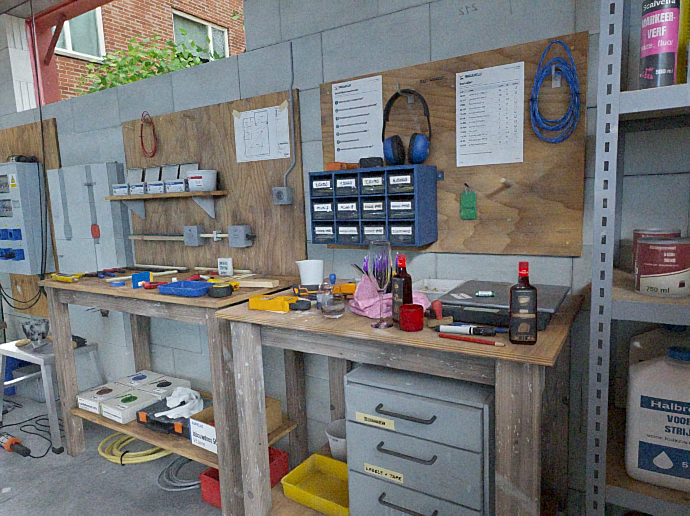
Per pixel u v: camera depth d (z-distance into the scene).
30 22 3.110
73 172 2.650
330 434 1.737
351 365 1.943
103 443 2.344
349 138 1.778
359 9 1.705
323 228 1.696
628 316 0.994
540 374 0.986
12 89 3.063
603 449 1.054
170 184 2.186
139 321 2.538
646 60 0.964
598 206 0.993
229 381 1.653
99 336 2.744
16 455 2.317
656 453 1.041
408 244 1.527
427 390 1.135
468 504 1.090
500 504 1.055
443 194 1.616
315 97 1.856
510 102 1.460
